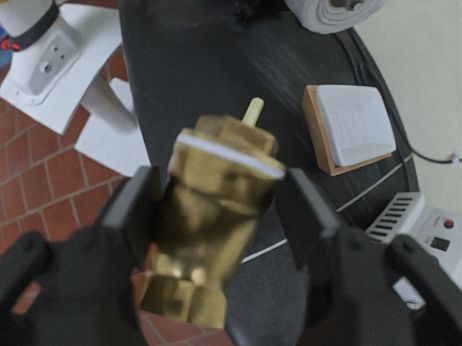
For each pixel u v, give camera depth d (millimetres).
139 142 937
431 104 194
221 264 61
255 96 209
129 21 192
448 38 110
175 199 62
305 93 190
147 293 54
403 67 220
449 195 191
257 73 213
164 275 59
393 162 246
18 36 159
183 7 208
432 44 143
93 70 316
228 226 59
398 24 183
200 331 879
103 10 332
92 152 882
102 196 882
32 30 172
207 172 57
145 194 61
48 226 788
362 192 225
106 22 331
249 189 58
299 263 57
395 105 267
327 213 52
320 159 198
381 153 176
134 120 914
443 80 154
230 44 212
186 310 50
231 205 58
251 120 192
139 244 53
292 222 67
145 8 198
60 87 298
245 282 184
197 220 58
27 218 755
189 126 192
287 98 217
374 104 197
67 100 300
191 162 59
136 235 52
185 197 60
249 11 200
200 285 59
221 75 205
